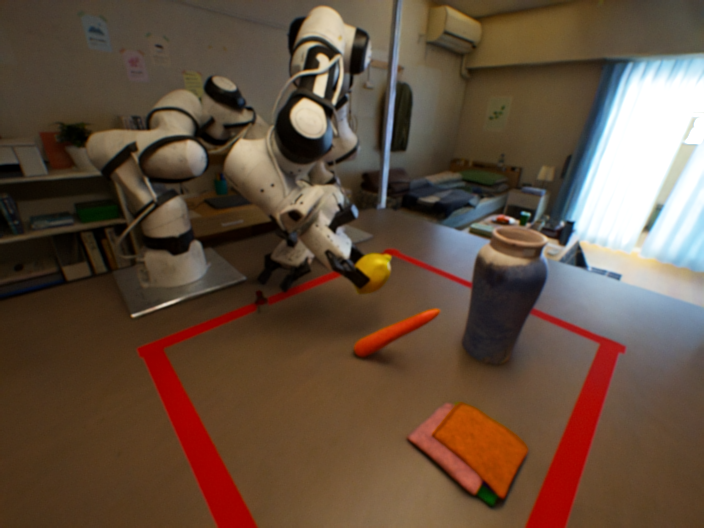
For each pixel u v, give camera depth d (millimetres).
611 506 393
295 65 611
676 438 483
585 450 459
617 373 604
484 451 417
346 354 621
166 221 747
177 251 784
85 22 1498
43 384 526
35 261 1571
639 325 753
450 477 417
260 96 2222
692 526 377
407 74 3236
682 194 2831
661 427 499
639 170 3022
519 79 3642
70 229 1484
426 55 3347
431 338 677
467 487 393
